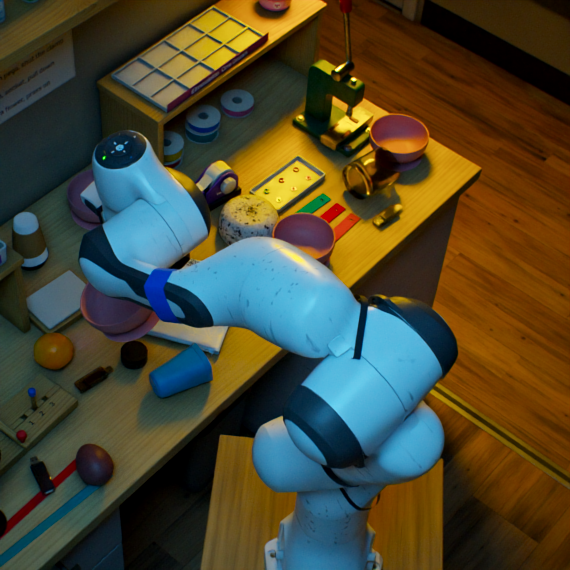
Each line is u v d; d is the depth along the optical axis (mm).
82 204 2444
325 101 2587
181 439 2117
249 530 1970
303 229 2418
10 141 2298
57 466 2068
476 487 2993
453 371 3216
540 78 3941
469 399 3161
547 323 3337
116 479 2058
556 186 3681
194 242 1604
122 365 2210
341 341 1350
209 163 2554
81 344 2235
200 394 2178
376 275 2530
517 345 3283
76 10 1931
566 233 3558
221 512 1989
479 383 3195
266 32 2523
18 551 1963
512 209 3609
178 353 2234
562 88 3904
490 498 2975
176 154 2515
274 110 2669
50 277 2333
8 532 1984
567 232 3561
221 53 2468
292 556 1844
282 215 2469
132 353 2198
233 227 2376
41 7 1931
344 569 1826
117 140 1599
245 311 1393
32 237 2284
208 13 2548
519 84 3974
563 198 3650
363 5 4198
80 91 2383
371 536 1877
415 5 4109
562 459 3058
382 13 4175
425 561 1952
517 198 3639
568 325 3337
